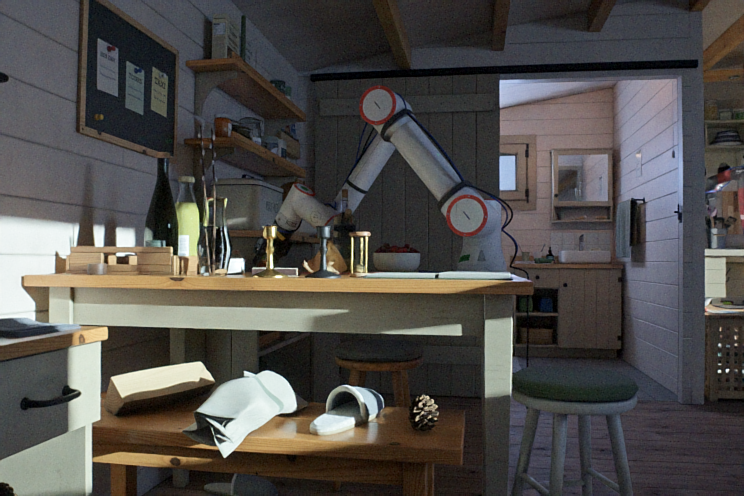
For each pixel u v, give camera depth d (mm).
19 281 1450
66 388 1034
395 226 3582
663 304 3874
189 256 1588
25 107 1464
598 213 5316
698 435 2731
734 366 3380
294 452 1146
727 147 4954
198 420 1113
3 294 1399
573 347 4933
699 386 3335
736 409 3213
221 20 2405
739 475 2201
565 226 5370
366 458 1123
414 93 3576
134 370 1957
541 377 1553
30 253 1489
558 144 5390
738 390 3373
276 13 2909
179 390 1361
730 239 5139
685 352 3352
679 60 3329
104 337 1135
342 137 3644
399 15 3081
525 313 5024
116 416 1290
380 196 3601
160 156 1587
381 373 3581
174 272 1508
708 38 4310
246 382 1189
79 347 1077
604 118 5331
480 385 3487
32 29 1488
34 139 1497
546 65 3449
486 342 1306
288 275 1545
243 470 1203
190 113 2338
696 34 3366
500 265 1793
